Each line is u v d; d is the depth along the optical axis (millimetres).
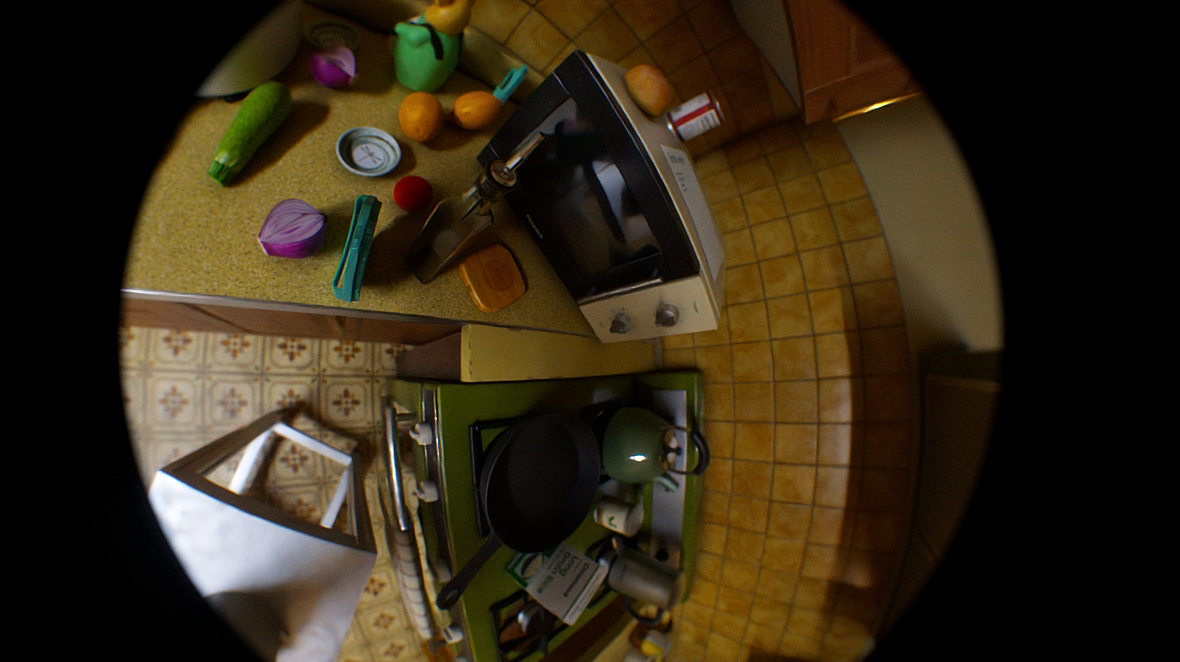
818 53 153
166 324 338
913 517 259
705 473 663
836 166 422
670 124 427
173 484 151
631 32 354
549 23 339
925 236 290
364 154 285
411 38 242
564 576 356
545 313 515
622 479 560
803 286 511
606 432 585
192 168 133
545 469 457
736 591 517
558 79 263
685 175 423
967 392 164
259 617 165
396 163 307
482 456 424
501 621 378
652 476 537
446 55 292
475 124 390
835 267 451
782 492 500
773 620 418
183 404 449
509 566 409
